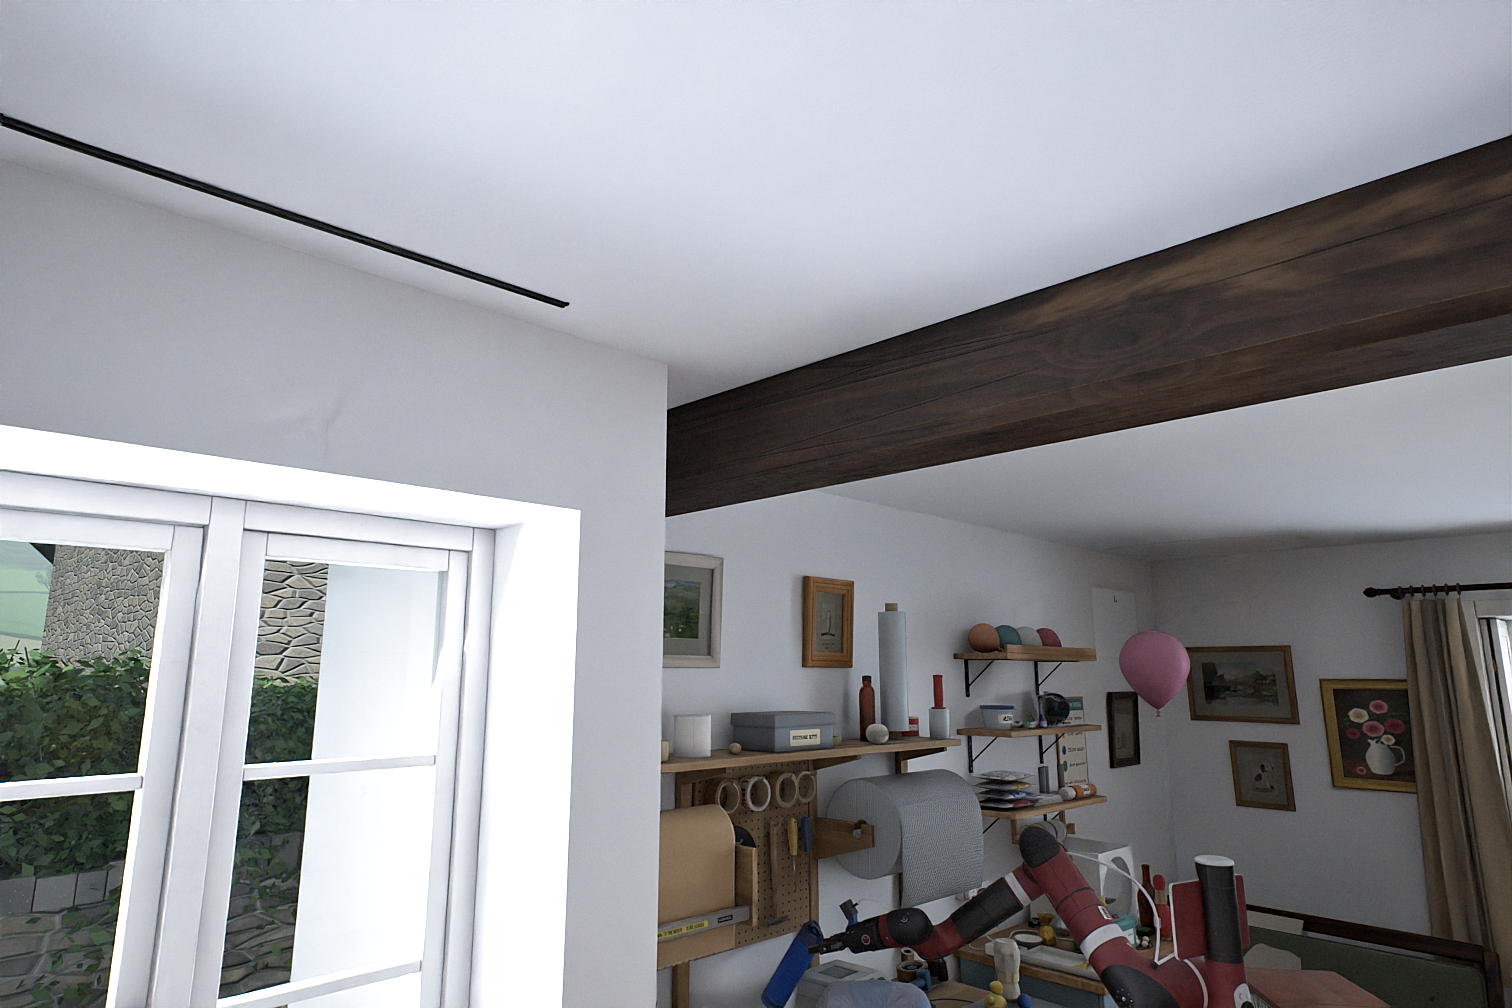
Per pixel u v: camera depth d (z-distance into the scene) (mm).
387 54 944
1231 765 4677
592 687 1641
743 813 2679
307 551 1631
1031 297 1512
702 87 993
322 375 1377
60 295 1165
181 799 1441
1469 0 880
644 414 1807
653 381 1835
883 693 3099
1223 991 2088
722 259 1398
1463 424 2330
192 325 1264
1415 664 4112
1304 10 888
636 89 996
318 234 1325
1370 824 4244
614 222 1285
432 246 1359
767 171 1156
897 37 917
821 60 950
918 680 3427
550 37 917
